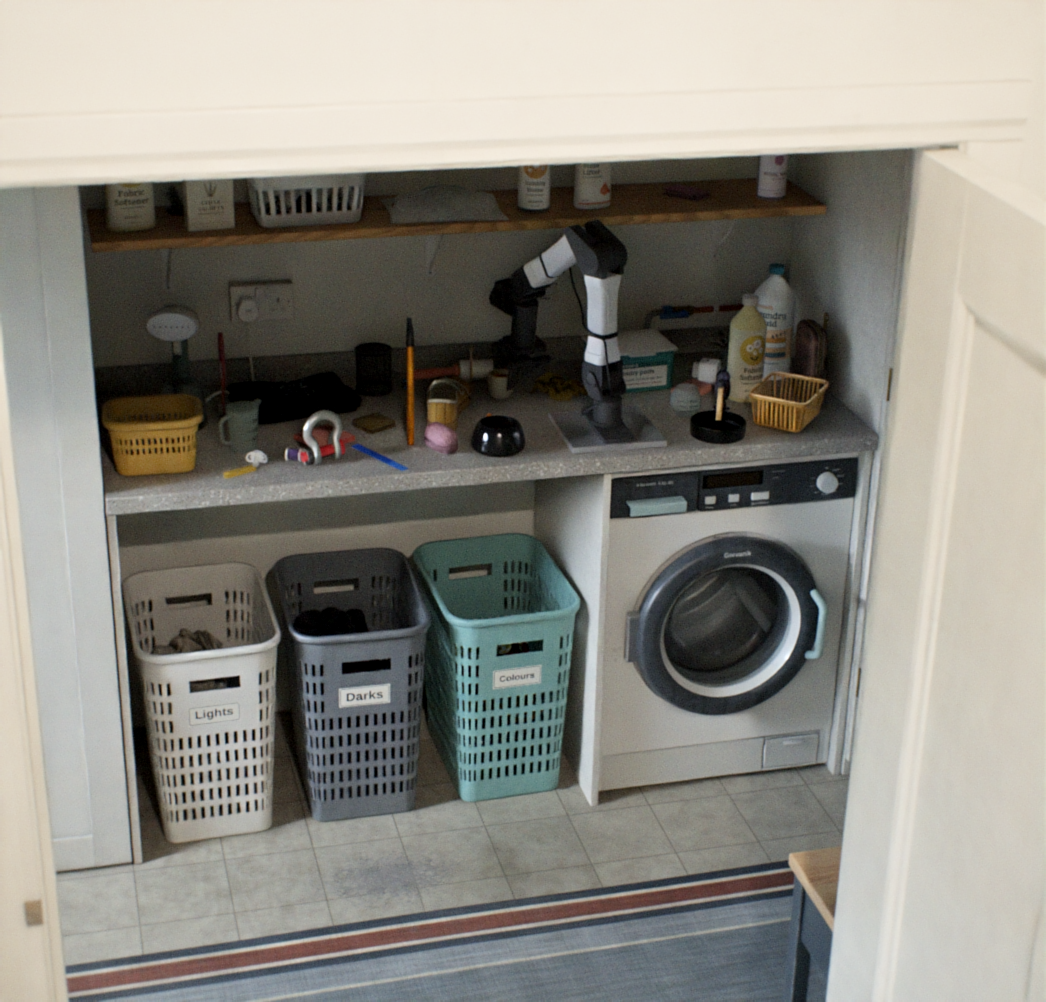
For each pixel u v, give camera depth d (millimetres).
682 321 4660
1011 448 1834
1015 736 1870
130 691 4686
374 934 3982
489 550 4633
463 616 4675
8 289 3613
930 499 1995
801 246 4563
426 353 4503
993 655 1905
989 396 1873
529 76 1823
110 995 3784
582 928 4014
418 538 4717
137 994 3788
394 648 4190
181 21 1720
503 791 4461
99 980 3825
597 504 4168
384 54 1779
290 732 4723
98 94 1727
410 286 4444
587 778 4455
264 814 4305
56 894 2107
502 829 4353
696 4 1836
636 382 4404
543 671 4335
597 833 4346
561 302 4558
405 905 4082
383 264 4405
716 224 4572
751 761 4558
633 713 4409
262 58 1751
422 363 4511
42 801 2054
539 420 4244
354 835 4318
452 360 4527
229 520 4568
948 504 1977
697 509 4235
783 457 4168
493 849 4279
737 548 4243
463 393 4256
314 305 4403
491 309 4519
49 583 3878
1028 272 1745
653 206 4293
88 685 3985
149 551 4548
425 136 1803
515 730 4389
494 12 1789
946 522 1986
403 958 3910
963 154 1944
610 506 4164
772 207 4306
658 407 4333
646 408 4326
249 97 1763
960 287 1888
